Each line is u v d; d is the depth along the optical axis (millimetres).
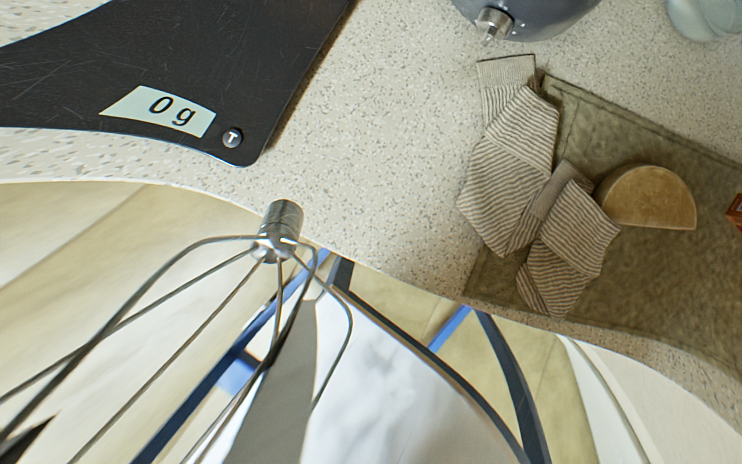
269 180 348
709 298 456
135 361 994
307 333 132
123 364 991
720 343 448
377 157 383
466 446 461
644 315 426
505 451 474
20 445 132
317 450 426
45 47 315
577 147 443
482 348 1184
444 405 459
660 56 505
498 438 475
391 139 390
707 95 516
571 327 404
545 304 384
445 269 380
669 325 433
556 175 424
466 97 420
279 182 351
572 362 1227
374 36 405
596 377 961
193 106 325
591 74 470
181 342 1006
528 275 394
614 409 889
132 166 323
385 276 1150
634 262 436
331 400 431
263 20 358
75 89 313
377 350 447
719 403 438
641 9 510
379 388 443
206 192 331
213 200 1050
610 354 910
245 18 353
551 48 461
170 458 997
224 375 861
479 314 923
